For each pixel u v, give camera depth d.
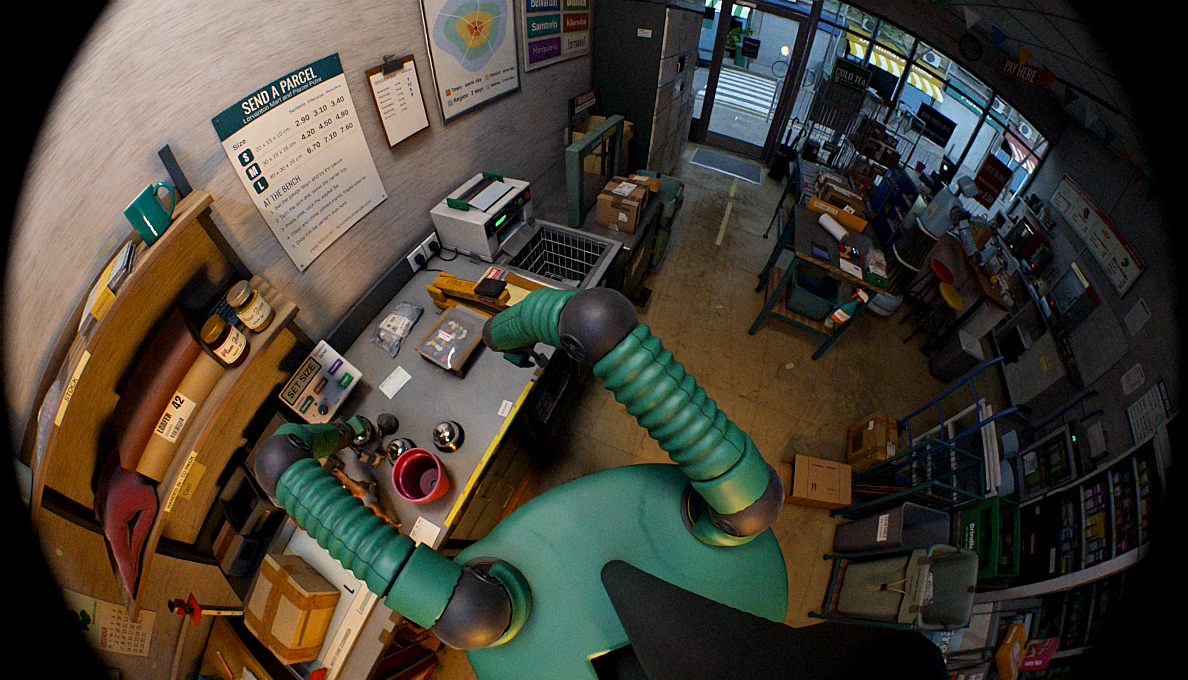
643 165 2.371
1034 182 1.616
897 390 1.967
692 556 0.448
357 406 0.943
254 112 0.448
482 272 1.298
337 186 0.813
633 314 0.369
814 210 1.819
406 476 0.766
